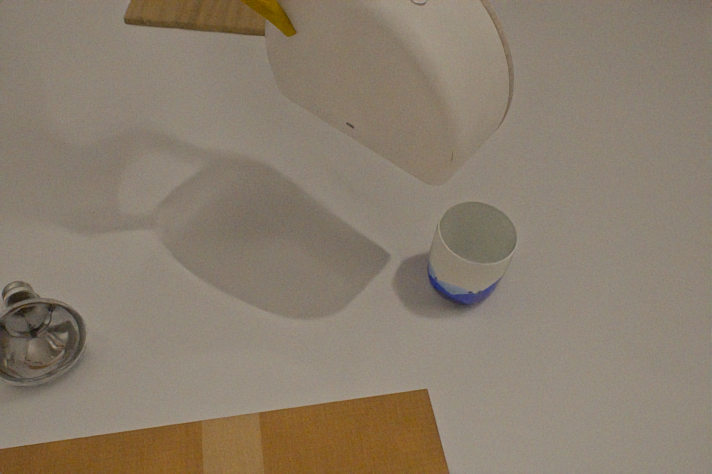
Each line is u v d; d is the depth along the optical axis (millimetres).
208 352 576
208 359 572
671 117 815
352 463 523
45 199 665
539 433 553
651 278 661
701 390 589
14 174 682
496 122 492
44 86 766
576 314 628
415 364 583
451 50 425
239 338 586
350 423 543
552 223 696
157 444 521
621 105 822
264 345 584
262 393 556
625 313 633
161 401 546
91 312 591
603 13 944
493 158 748
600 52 887
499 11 928
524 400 570
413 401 559
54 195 669
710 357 610
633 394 581
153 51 819
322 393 560
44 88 764
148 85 780
